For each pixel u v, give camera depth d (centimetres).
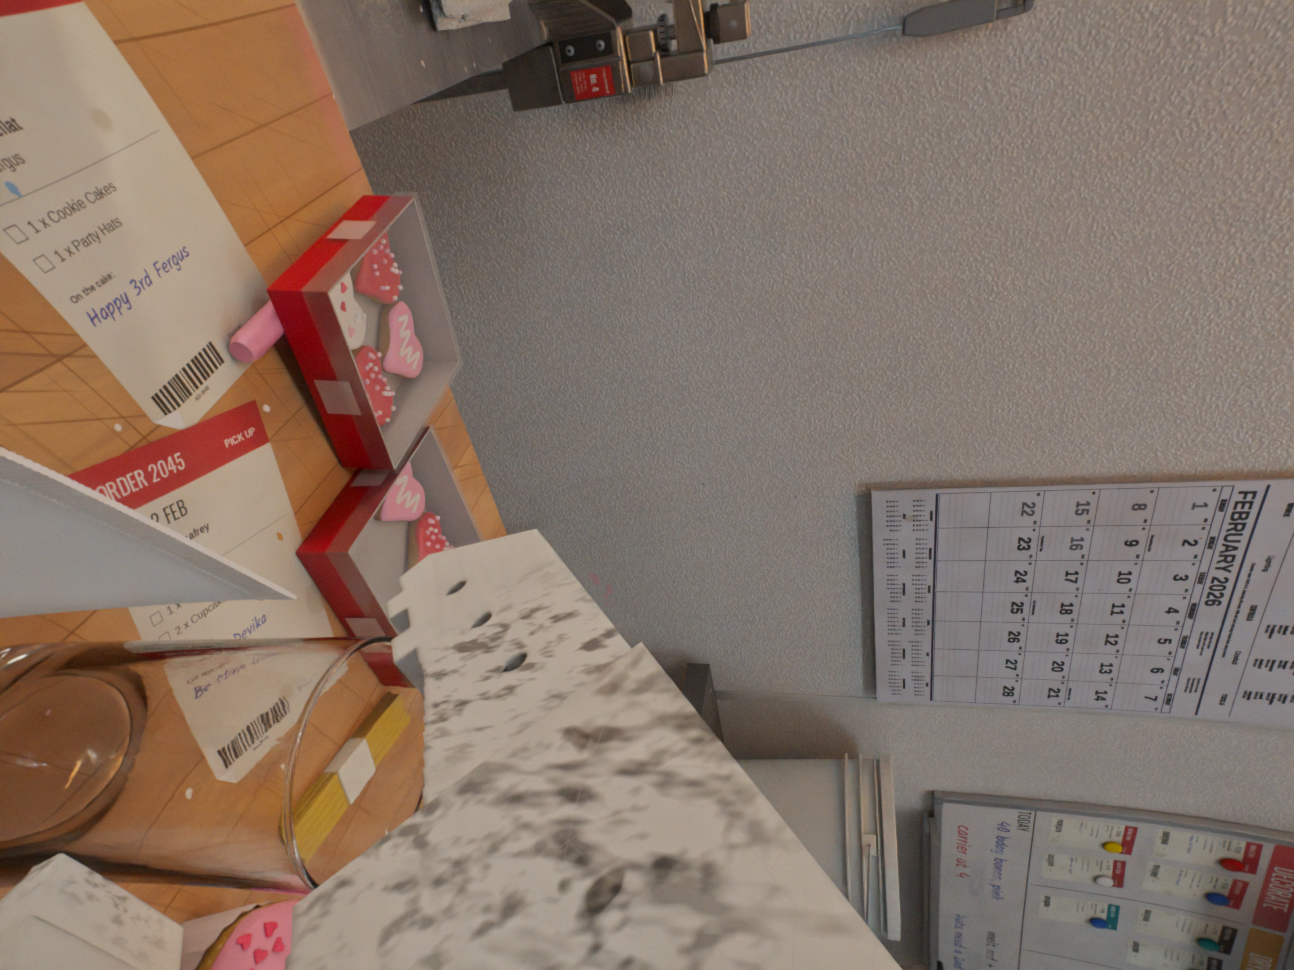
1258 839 149.8
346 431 39.0
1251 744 139.7
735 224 104.7
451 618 7.0
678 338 115.6
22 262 26.5
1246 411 106.9
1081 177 94.4
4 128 26.7
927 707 149.9
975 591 130.4
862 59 91.6
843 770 144.2
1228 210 94.2
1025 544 123.3
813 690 153.6
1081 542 121.2
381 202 40.4
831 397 116.5
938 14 86.1
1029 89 90.4
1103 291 101.2
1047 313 103.9
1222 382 105.2
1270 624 123.5
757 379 117.1
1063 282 101.4
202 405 32.5
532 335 120.1
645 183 103.9
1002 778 157.4
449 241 113.9
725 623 147.8
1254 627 124.3
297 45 39.1
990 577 128.2
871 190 99.2
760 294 109.5
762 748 166.7
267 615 35.7
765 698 157.3
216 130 34.0
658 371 119.4
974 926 186.0
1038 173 94.9
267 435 35.9
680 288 111.2
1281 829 149.6
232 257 34.4
